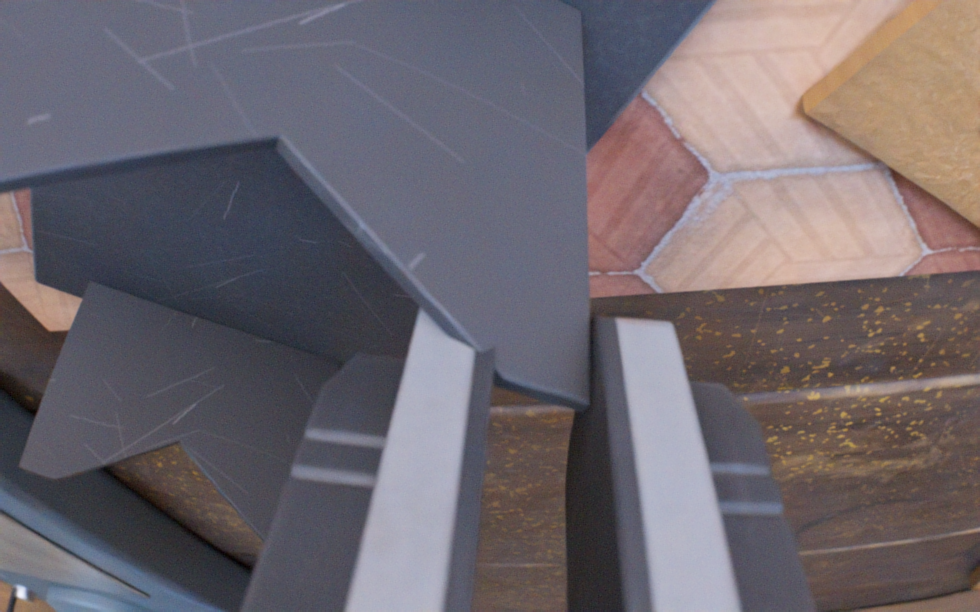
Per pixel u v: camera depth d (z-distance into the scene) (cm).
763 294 15.4
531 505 25.8
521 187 7.1
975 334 16.0
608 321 6.4
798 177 12.2
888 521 26.3
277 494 14.9
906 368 17.4
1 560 31.4
